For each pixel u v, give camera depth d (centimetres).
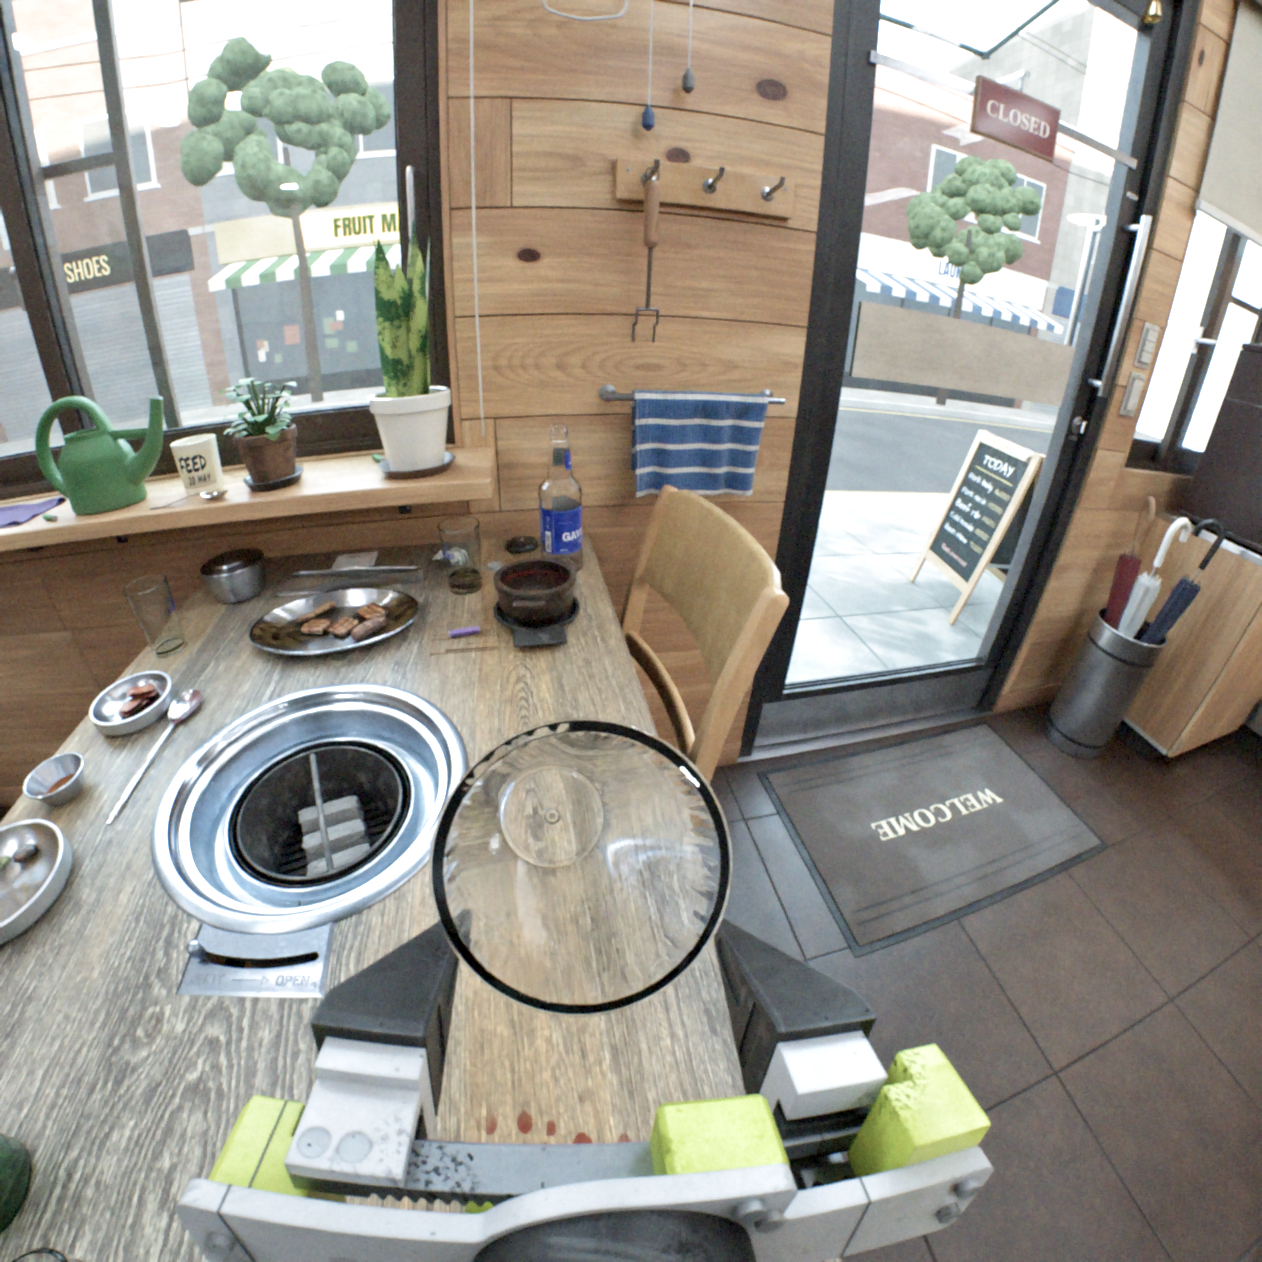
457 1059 29.4
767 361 96.1
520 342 87.0
